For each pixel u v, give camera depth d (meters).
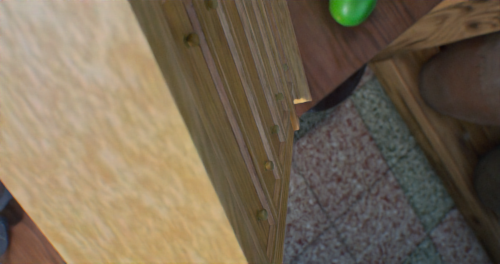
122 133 0.072
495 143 1.672
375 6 0.625
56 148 0.076
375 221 1.572
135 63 0.064
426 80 1.461
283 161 0.139
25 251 0.439
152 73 0.065
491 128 1.665
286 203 0.135
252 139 0.115
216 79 0.094
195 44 0.082
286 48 0.172
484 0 1.105
